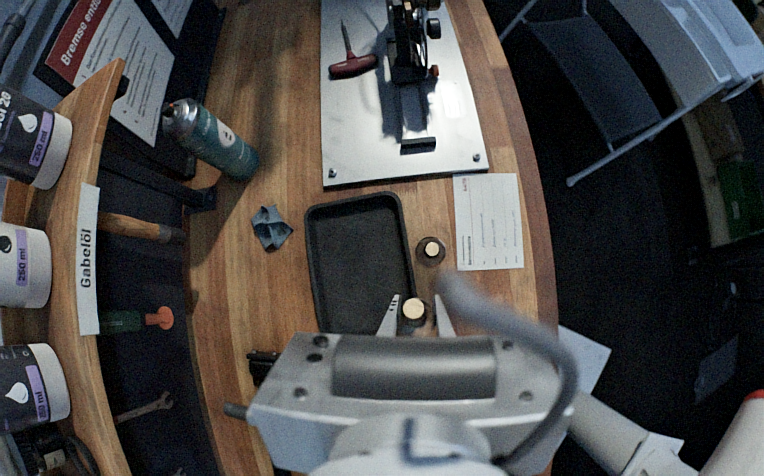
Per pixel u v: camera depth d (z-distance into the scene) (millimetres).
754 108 1147
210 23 580
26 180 120
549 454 106
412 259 483
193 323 506
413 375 121
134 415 248
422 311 236
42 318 137
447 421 99
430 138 475
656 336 1124
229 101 563
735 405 898
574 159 1300
